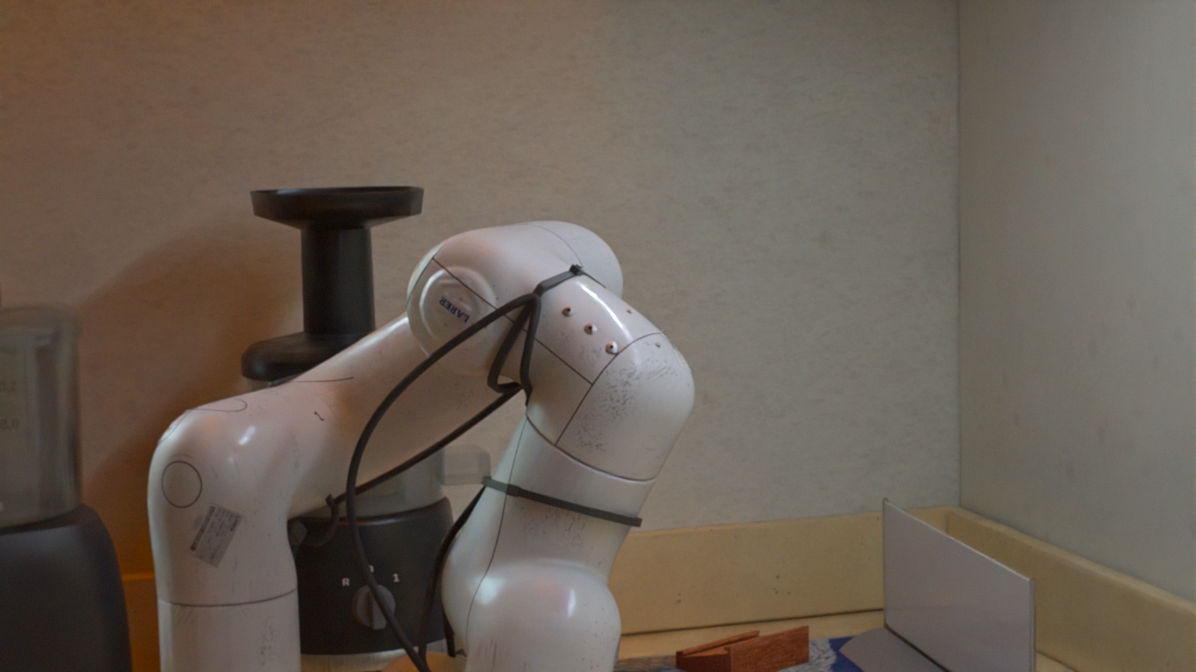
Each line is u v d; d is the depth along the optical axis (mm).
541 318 993
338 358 1193
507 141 1636
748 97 1692
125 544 1582
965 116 1730
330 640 1385
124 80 1544
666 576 1694
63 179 1539
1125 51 1469
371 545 1390
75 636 1353
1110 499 1526
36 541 1342
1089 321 1542
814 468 1747
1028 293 1636
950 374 1775
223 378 1590
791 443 1738
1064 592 1561
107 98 1541
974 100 1712
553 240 1057
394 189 1504
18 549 1335
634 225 1675
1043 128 1596
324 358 1374
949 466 1784
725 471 1723
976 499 1751
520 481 1004
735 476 1726
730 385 1716
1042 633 1600
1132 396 1487
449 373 1156
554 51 1639
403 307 1626
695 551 1699
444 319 1004
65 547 1352
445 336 1006
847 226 1731
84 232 1547
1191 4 1382
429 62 1610
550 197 1652
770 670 1564
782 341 1725
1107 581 1495
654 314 1689
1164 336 1439
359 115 1599
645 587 1690
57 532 1352
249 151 1577
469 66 1620
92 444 1567
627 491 1001
